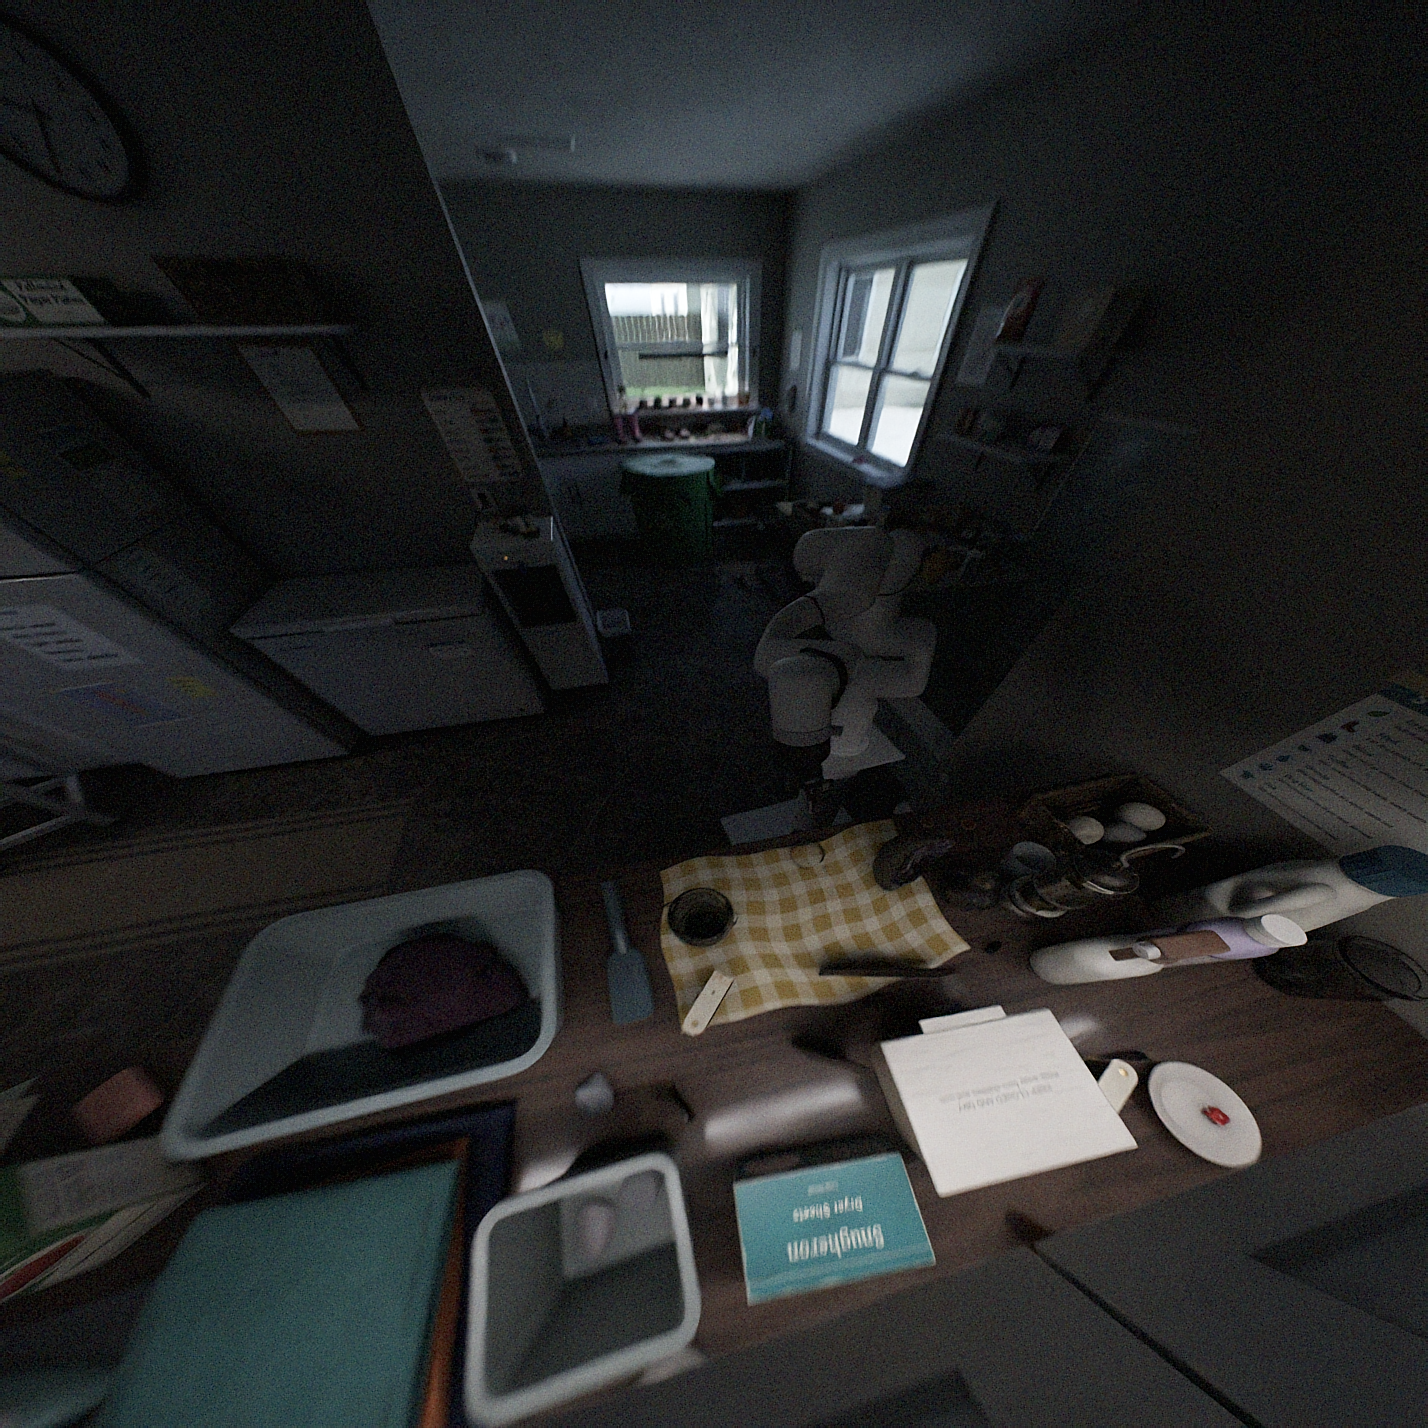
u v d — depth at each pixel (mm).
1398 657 549
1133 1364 137
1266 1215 185
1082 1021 619
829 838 832
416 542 2024
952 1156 430
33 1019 1402
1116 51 1256
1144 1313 153
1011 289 1710
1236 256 1137
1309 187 1005
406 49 1313
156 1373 361
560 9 1143
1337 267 520
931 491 2400
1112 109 1295
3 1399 425
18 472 1209
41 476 1257
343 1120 547
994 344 1608
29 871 1770
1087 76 1331
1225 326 1187
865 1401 146
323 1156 503
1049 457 1630
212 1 977
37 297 1127
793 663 523
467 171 2465
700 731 2341
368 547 2000
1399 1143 210
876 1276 457
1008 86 1542
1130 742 893
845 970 602
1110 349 1383
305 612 1728
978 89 1580
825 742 581
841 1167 454
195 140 1108
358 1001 638
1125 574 823
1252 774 716
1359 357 521
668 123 1849
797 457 3863
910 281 2347
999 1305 172
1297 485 593
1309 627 615
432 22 1191
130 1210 492
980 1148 434
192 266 1137
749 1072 579
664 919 724
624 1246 470
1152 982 654
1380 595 550
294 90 1080
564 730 2352
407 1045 573
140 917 1633
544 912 617
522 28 1219
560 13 1159
